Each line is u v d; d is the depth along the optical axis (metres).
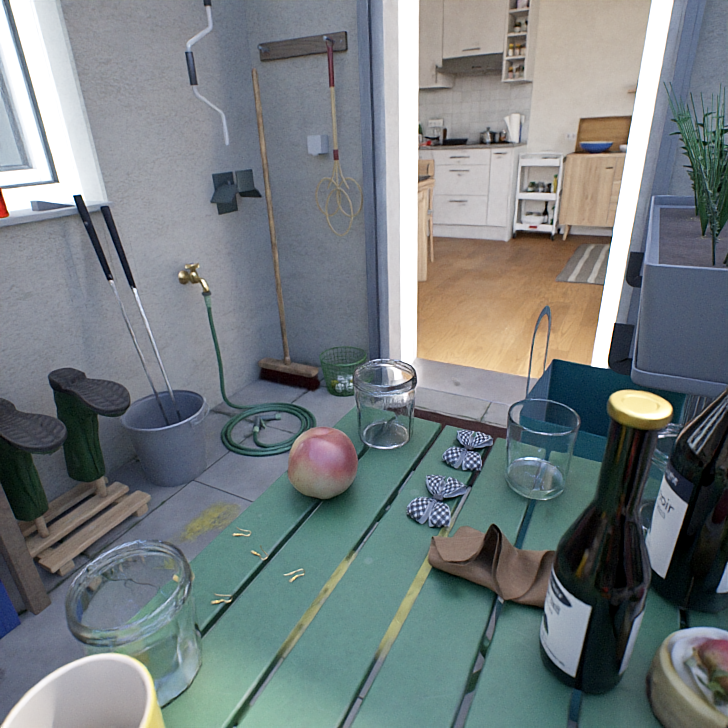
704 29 1.424
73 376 1.469
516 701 0.370
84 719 0.320
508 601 0.447
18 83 1.505
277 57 2.031
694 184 0.891
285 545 0.515
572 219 4.937
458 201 5.177
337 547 0.510
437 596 0.454
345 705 0.371
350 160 2.075
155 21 1.696
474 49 4.781
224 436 2.012
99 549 1.503
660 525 0.433
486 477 0.603
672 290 0.554
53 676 0.298
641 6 4.407
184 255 1.970
